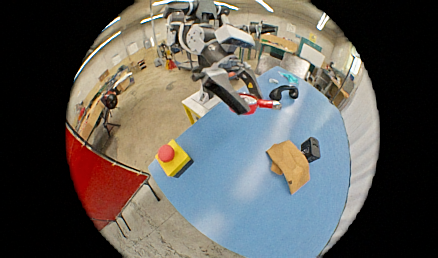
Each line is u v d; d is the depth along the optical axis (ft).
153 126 3.968
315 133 0.969
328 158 0.750
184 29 0.418
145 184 2.331
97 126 4.249
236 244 0.410
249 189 0.683
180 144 0.898
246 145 0.896
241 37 0.315
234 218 0.555
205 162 0.810
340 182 0.504
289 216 0.501
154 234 1.472
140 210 1.917
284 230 0.426
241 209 0.596
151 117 4.296
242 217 0.557
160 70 8.597
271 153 0.797
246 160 0.819
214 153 0.855
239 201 0.633
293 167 0.646
